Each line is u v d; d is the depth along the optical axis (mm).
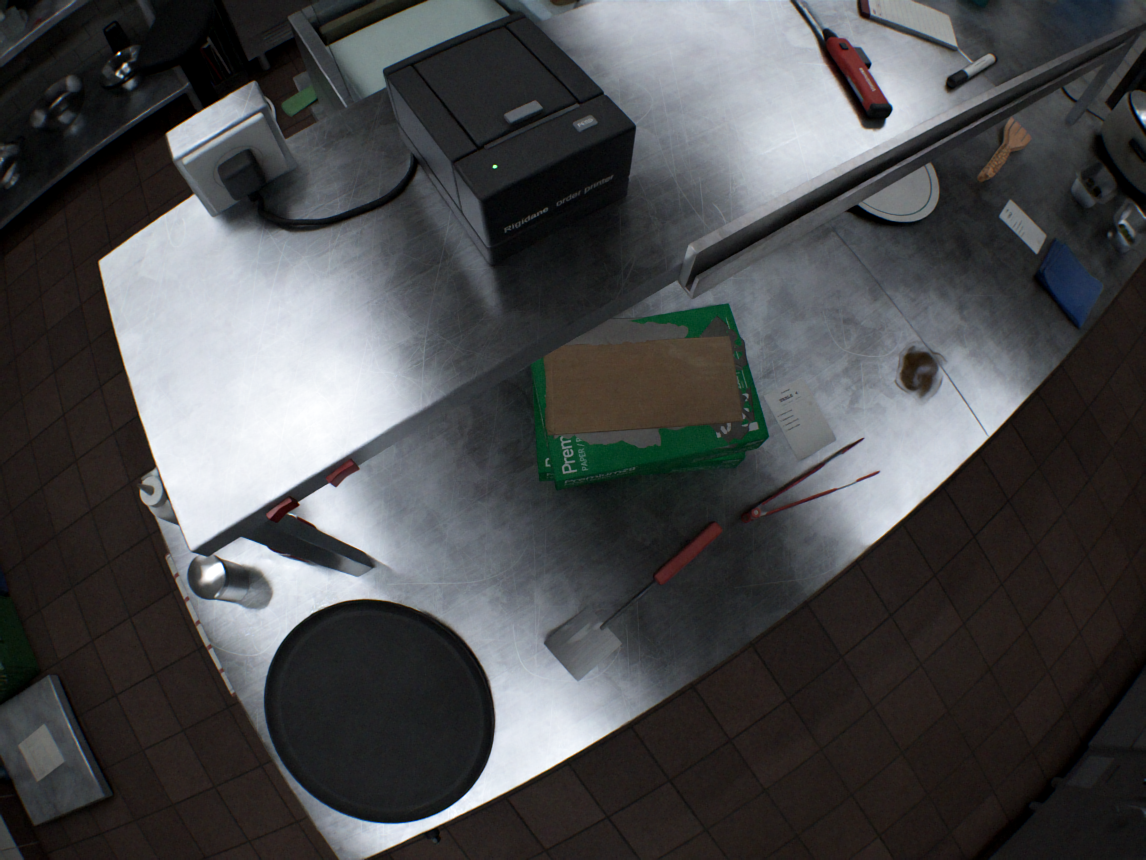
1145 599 1773
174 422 539
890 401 1094
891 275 1176
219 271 588
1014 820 1546
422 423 564
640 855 1601
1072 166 1302
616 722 931
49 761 1536
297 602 987
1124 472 1945
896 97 666
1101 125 1371
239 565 994
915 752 1670
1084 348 2115
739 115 646
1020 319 1150
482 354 558
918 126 614
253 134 541
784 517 1031
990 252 1201
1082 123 1364
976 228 1219
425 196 610
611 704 941
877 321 1144
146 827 1562
